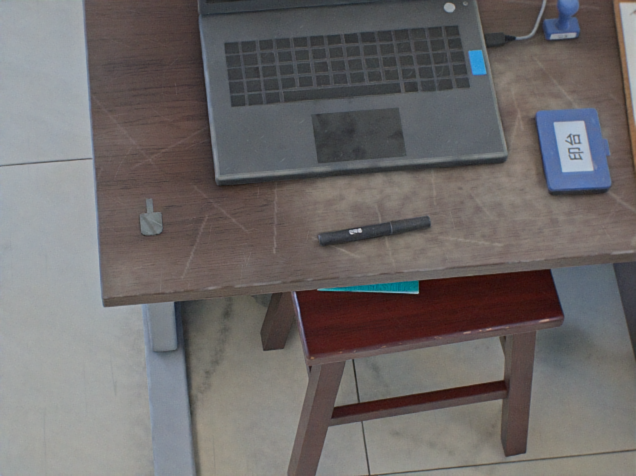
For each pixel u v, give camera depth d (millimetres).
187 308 2613
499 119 1880
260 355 2577
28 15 2878
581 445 2520
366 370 2570
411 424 2529
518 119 1904
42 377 2549
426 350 2590
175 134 1881
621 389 2567
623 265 2577
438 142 1862
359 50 1919
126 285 1787
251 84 1891
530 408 2547
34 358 2564
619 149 1888
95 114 1891
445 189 1856
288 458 2496
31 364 2559
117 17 1958
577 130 1879
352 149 1854
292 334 2596
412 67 1911
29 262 2645
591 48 1955
